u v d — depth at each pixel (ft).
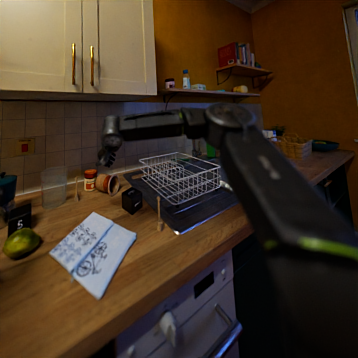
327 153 3.902
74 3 1.921
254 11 6.226
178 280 1.107
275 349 1.838
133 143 3.242
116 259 1.188
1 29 1.570
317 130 4.666
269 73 5.388
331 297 0.370
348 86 4.154
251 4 6.086
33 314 0.900
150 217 1.706
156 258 1.223
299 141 4.191
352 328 0.331
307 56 4.867
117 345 0.947
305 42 4.909
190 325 1.226
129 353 0.963
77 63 1.868
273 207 0.555
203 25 4.806
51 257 1.259
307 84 4.865
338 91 4.307
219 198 2.056
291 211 0.536
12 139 2.304
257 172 0.668
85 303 0.945
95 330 0.829
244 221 1.601
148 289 1.010
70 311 0.908
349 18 4.402
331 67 4.423
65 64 1.802
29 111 2.437
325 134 4.521
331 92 4.421
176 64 4.095
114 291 1.004
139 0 2.439
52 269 1.160
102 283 1.024
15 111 2.353
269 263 0.476
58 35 1.821
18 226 1.490
